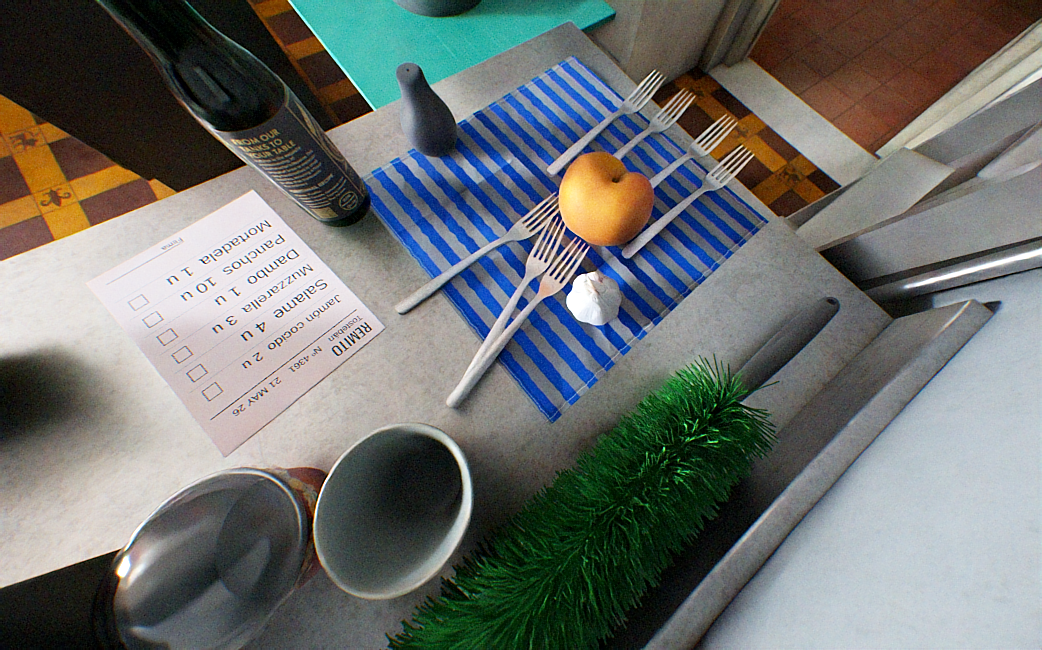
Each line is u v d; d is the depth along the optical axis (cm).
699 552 23.2
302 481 23.3
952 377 24.7
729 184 38.3
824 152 152.8
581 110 40.5
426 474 26.6
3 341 28.9
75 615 19.4
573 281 33.2
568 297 29.9
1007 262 29.8
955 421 21.3
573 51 43.8
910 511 18.3
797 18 181.1
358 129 37.8
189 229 32.7
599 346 31.2
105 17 88.6
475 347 30.6
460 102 40.0
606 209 28.0
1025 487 16.0
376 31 54.7
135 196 127.1
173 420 27.6
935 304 35.2
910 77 170.4
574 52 43.7
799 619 17.3
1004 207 25.9
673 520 21.6
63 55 89.6
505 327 31.3
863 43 176.9
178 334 29.6
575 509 22.1
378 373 29.5
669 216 35.0
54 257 31.3
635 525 19.8
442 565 18.9
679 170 38.4
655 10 120.7
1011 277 31.0
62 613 19.1
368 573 19.3
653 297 33.0
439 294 32.1
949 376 25.0
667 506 20.8
